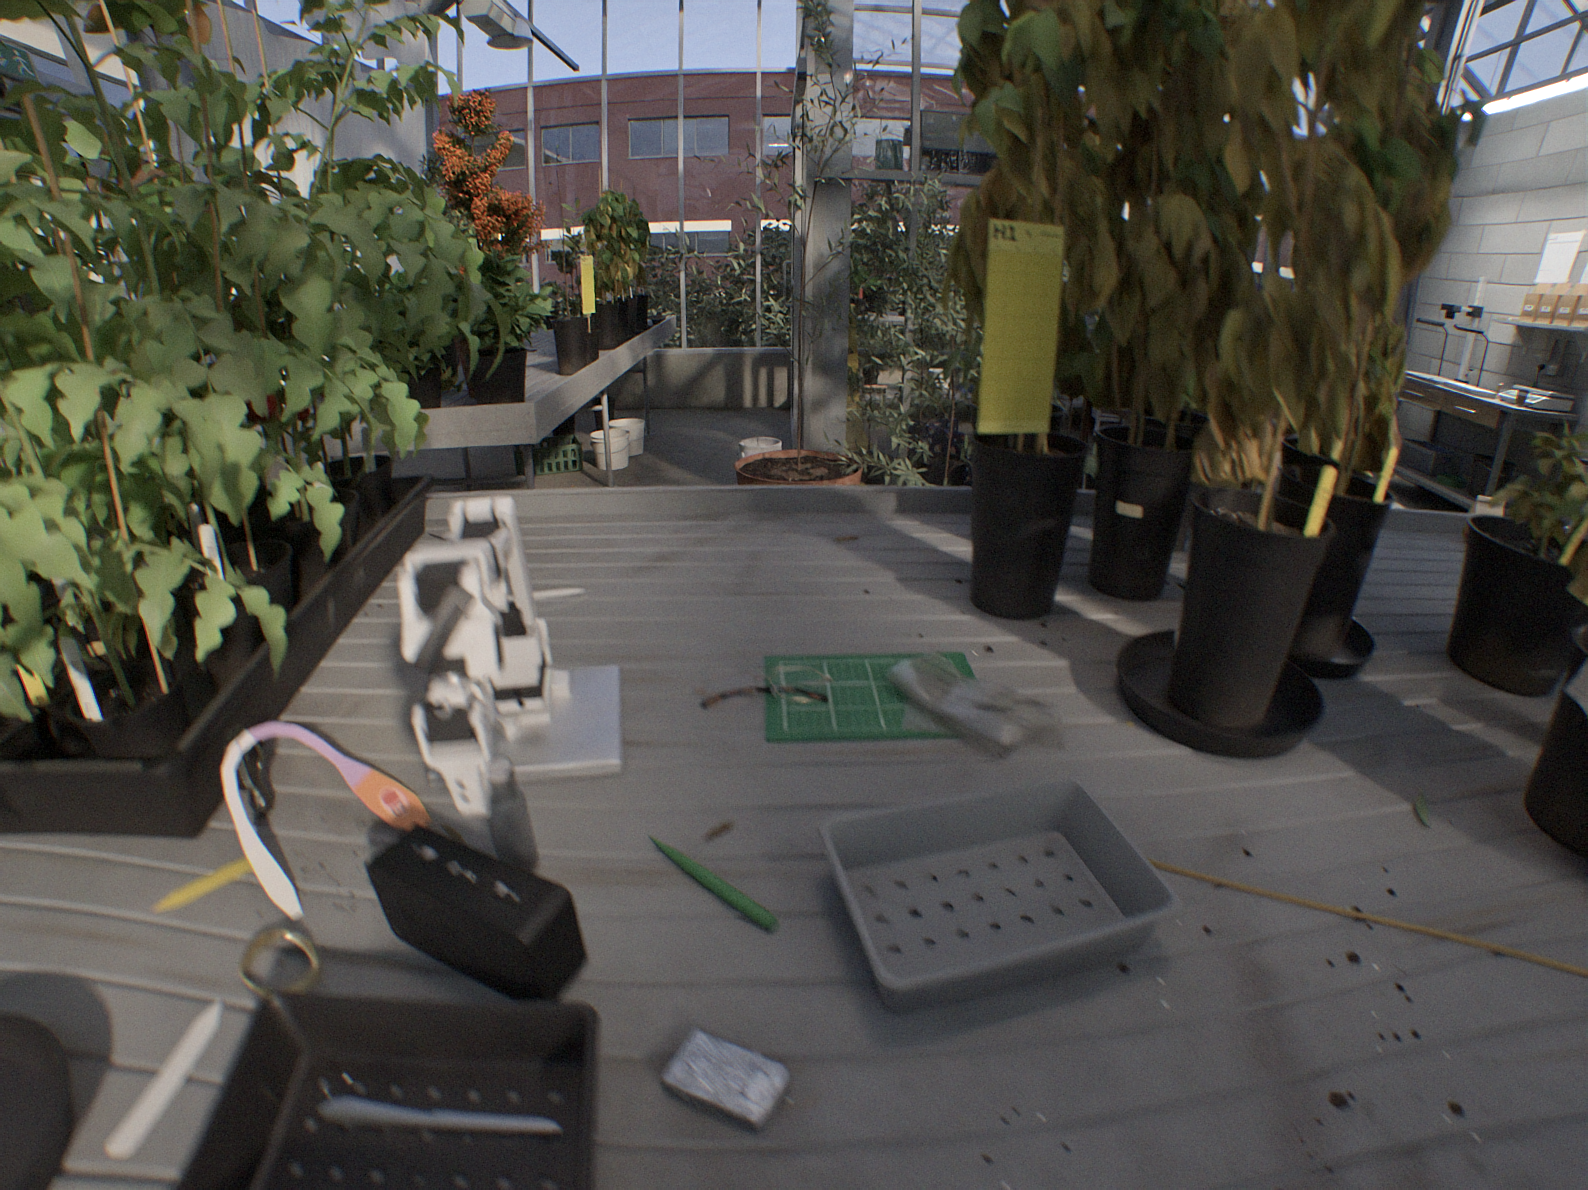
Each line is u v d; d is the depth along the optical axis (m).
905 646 0.964
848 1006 0.495
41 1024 0.371
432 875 0.482
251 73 2.840
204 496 0.748
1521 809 0.623
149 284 1.088
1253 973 0.494
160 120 0.708
